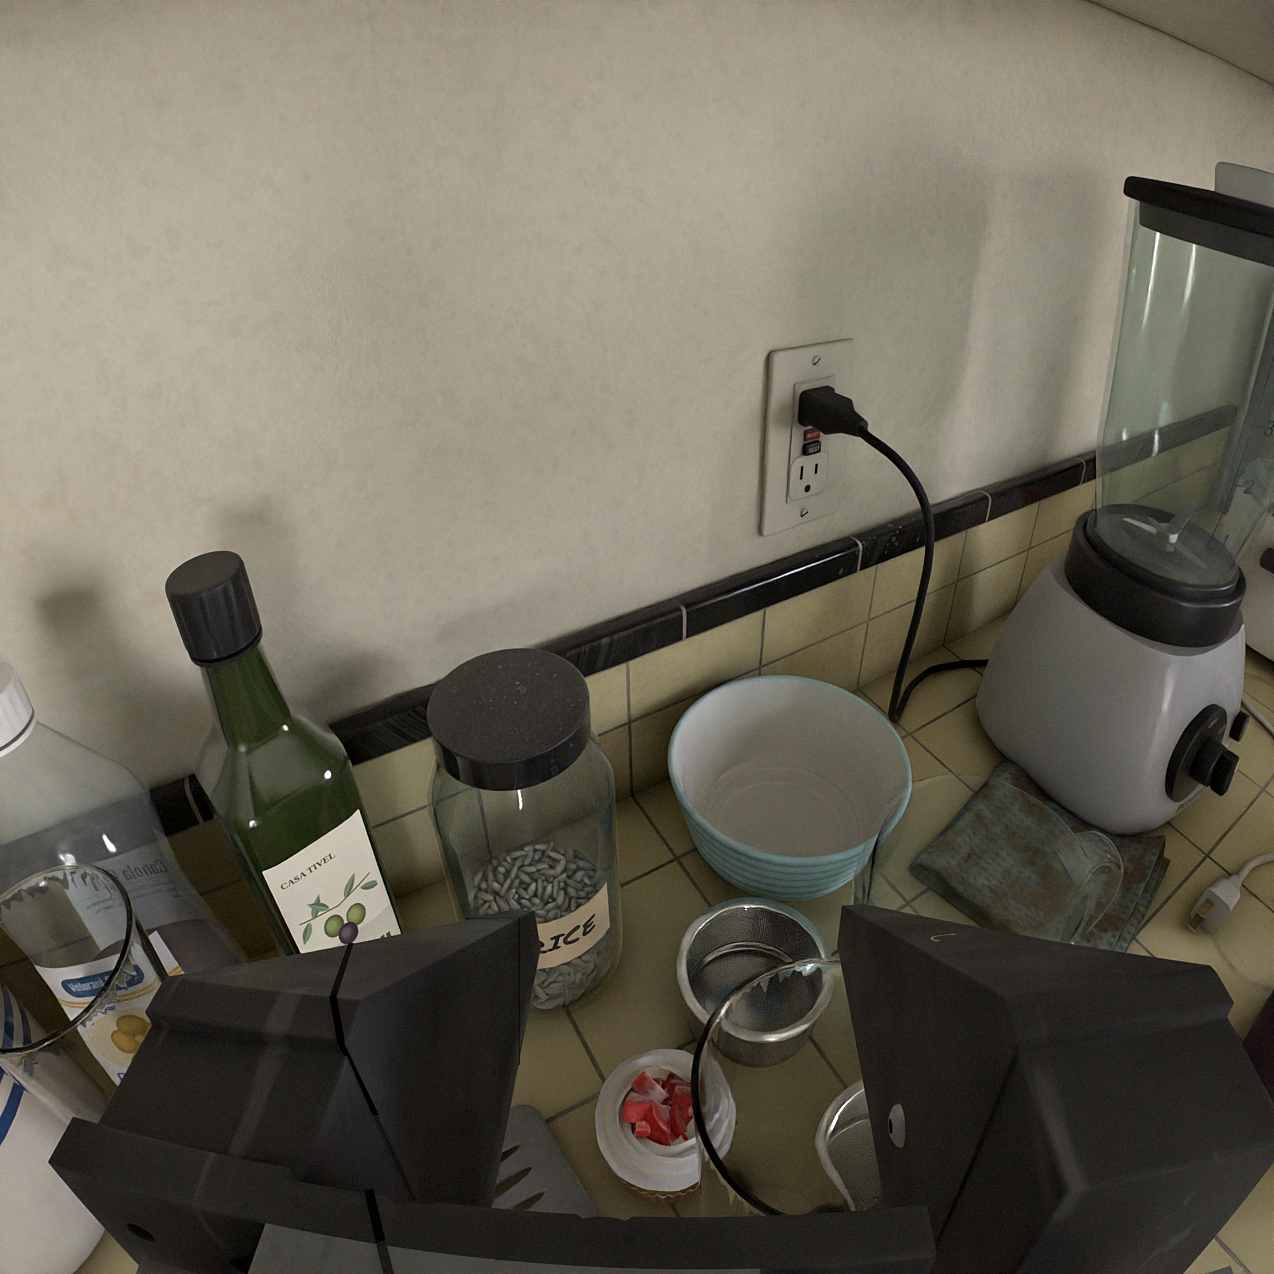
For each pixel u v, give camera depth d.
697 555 0.490
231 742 0.287
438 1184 0.091
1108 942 0.410
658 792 0.545
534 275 0.354
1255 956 0.399
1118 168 0.525
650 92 0.336
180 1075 0.067
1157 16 0.421
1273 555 0.568
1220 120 0.571
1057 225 0.519
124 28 0.220
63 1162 0.054
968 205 0.466
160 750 0.364
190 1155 0.056
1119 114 0.499
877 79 0.389
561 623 0.460
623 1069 0.345
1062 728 0.487
